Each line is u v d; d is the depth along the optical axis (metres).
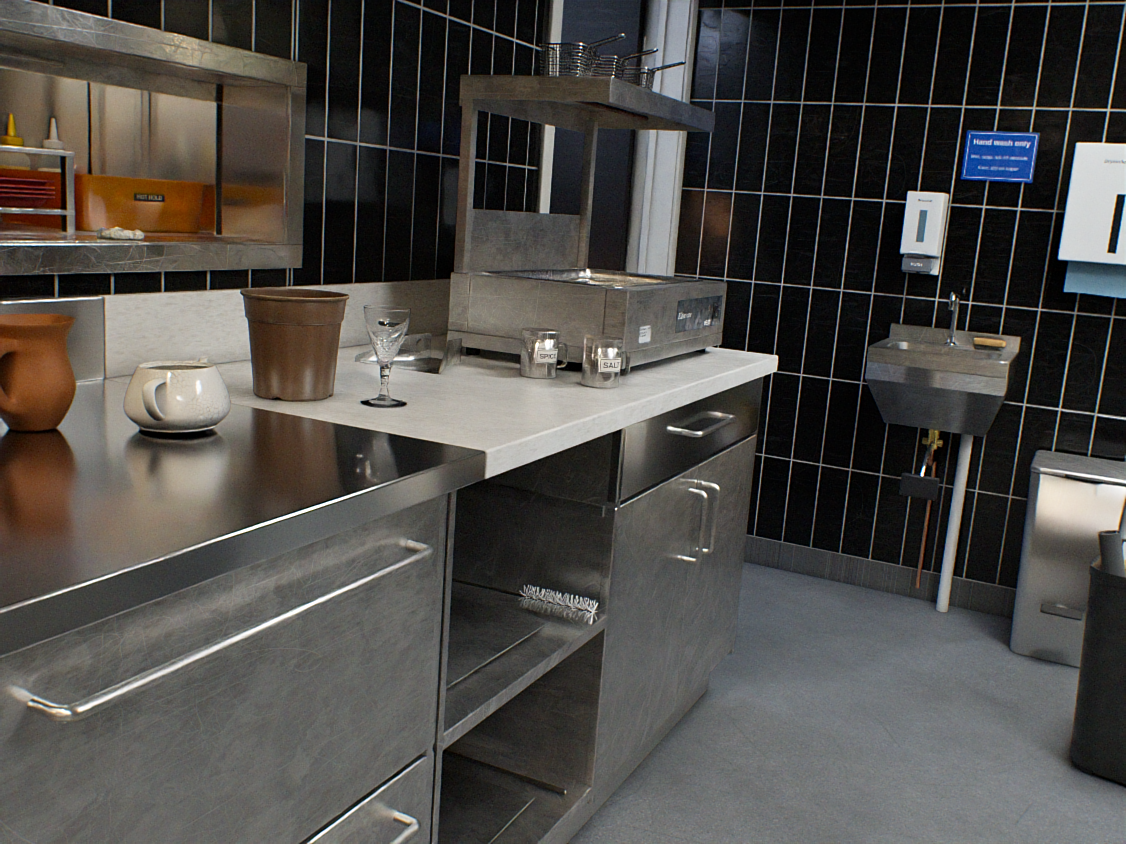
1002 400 3.258
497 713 2.095
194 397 1.341
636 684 2.150
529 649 1.774
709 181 3.782
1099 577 2.444
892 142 3.494
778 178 3.673
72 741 0.901
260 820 1.141
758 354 2.626
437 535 1.378
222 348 1.915
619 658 2.041
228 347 1.928
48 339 1.293
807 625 3.348
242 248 1.936
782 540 3.851
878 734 2.658
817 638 3.249
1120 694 2.452
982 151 3.373
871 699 2.853
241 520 1.034
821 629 3.323
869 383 3.297
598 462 1.919
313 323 1.601
